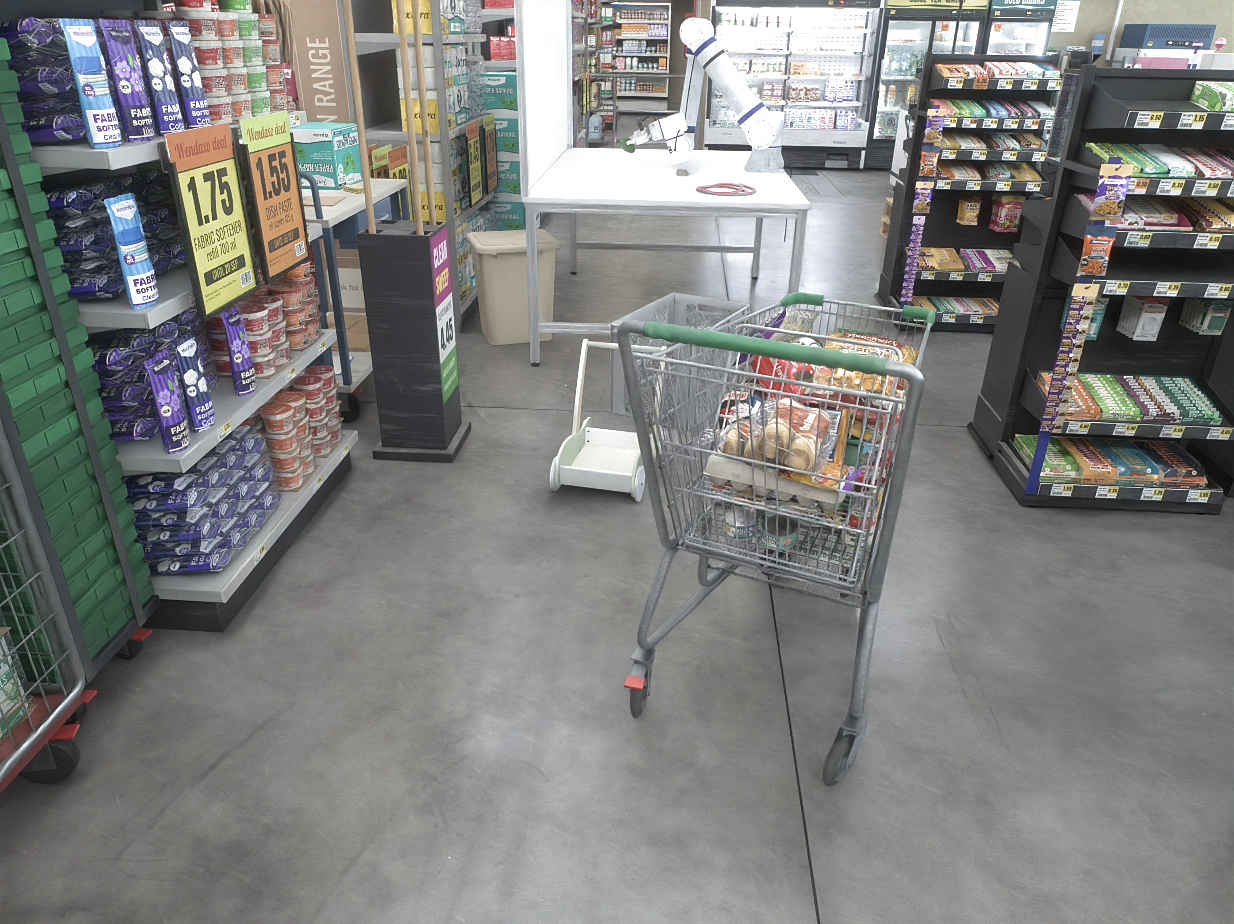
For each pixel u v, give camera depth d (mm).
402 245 3014
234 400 2480
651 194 4051
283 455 2751
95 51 1814
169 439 2146
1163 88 2744
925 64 4577
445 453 3333
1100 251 2605
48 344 1852
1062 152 2868
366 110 4503
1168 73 2714
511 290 4482
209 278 2146
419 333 3153
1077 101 2775
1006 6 9861
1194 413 2938
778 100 10619
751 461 1740
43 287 1825
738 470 1840
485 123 5035
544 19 4413
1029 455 3147
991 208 4884
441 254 3160
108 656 2097
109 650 2100
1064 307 3043
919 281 5093
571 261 5921
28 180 1780
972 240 4969
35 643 1835
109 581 2095
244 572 2425
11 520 1685
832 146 10547
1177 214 2738
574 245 5871
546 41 4510
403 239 3004
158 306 2030
